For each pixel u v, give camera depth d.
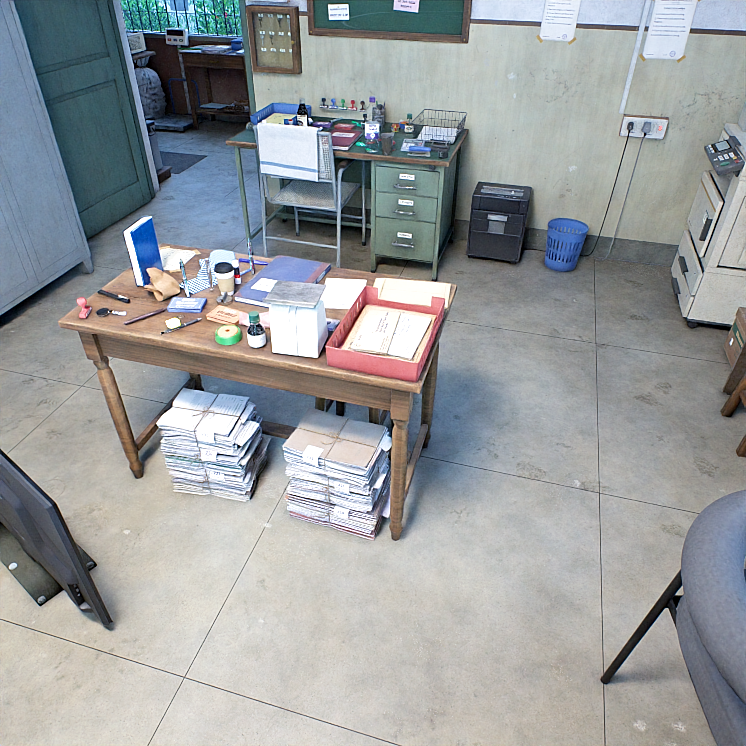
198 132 6.370
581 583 2.025
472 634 1.876
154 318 1.934
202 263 2.215
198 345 1.812
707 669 1.275
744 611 1.068
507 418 2.702
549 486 2.375
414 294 2.059
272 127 3.295
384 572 2.053
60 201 3.430
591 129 3.594
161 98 6.632
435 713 1.686
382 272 3.830
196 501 2.298
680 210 3.720
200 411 2.202
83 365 2.999
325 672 1.776
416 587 2.007
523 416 2.714
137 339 1.862
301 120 3.503
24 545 1.993
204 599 1.965
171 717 1.672
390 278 2.151
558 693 1.733
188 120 6.514
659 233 3.836
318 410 2.187
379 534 2.181
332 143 3.427
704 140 3.464
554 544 2.152
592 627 1.898
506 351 3.128
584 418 2.706
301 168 3.389
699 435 2.621
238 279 2.111
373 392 1.781
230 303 2.007
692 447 2.560
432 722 1.667
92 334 1.953
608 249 3.987
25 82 3.067
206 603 1.954
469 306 3.496
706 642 1.082
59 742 1.619
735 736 1.171
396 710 1.692
